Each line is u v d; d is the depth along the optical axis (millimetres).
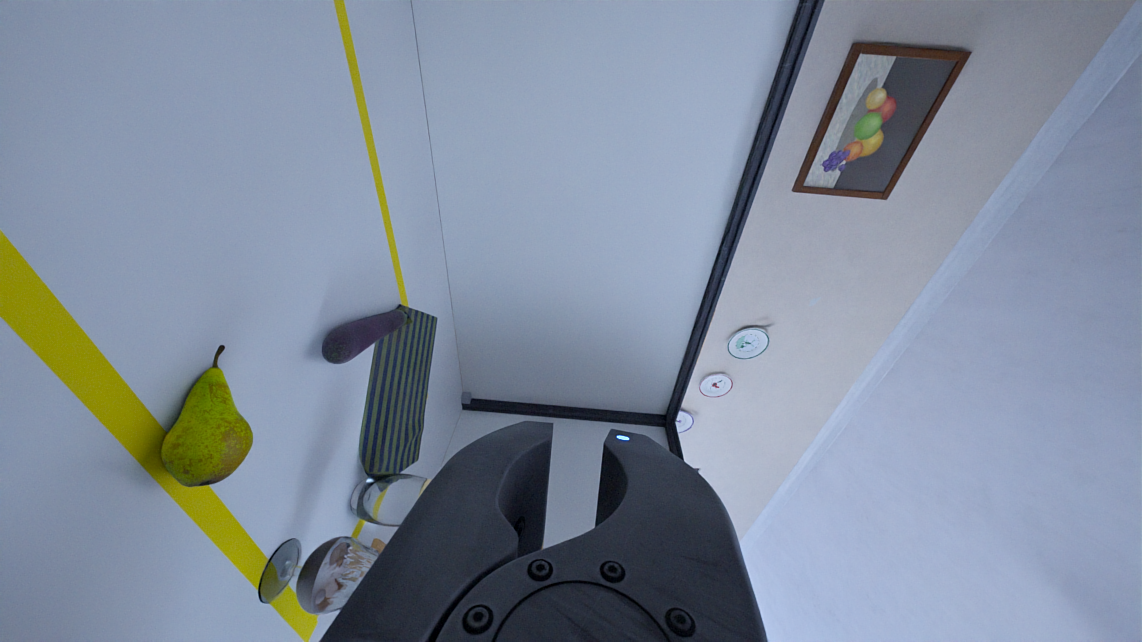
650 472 102
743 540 2988
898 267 1585
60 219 242
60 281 244
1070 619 1143
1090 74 1174
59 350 246
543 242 914
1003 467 1339
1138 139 1090
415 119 720
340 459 569
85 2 246
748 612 60
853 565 1952
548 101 743
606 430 1206
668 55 692
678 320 1025
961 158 1335
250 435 333
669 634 56
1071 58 1163
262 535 430
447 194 858
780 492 2566
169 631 335
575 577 64
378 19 571
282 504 457
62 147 240
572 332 1066
